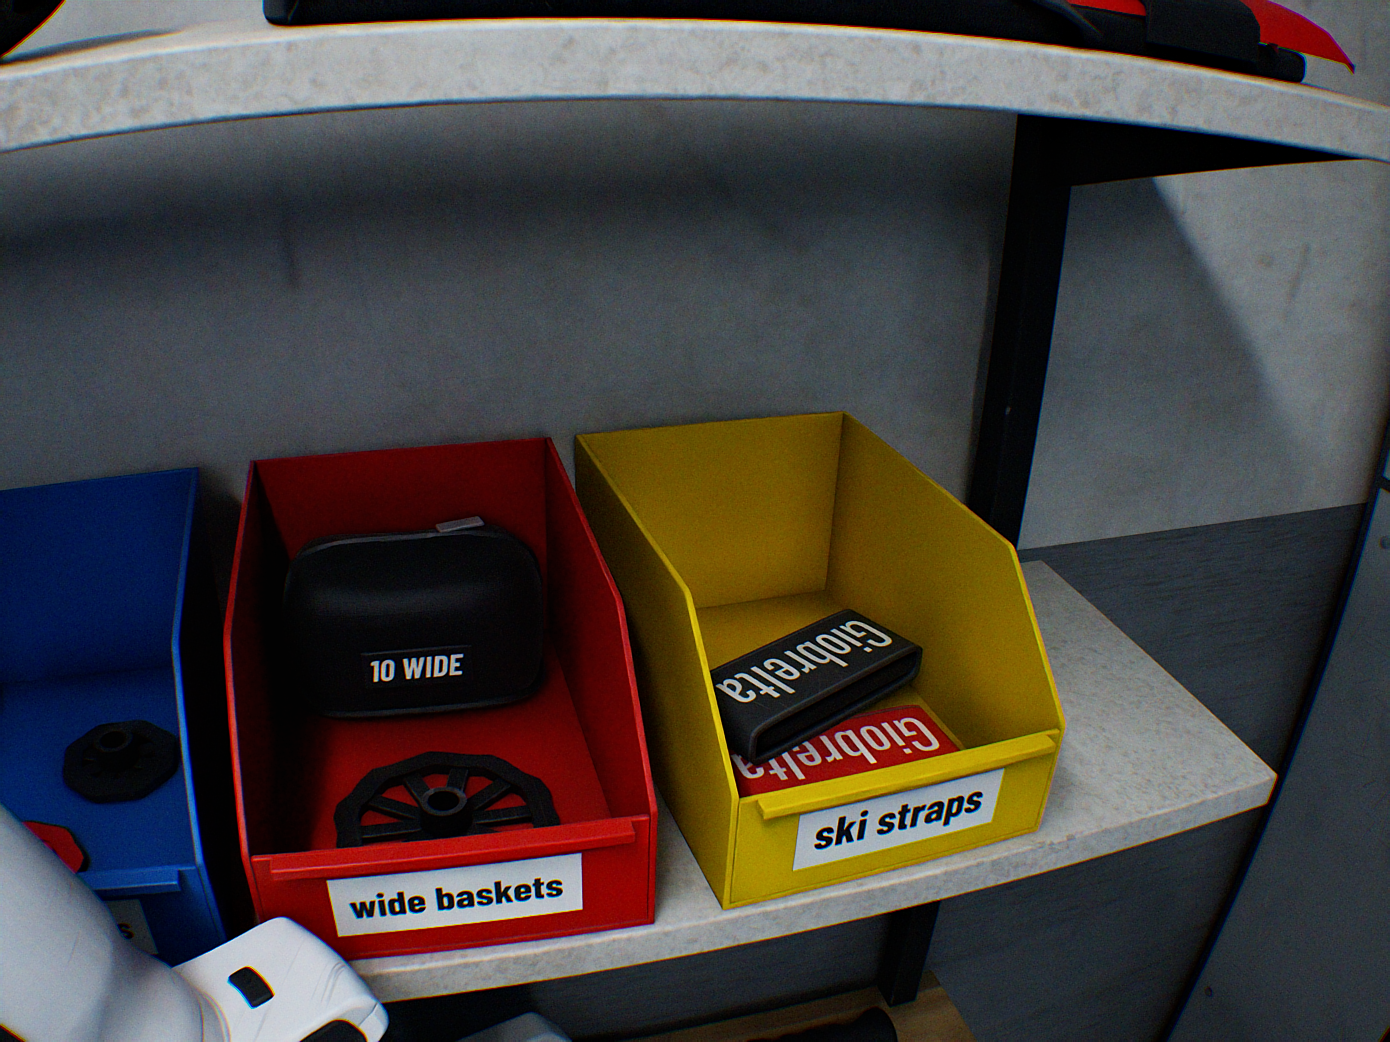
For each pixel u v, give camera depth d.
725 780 0.432
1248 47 0.362
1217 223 0.721
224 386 0.586
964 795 0.469
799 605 0.667
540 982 0.845
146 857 0.451
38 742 0.512
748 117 0.605
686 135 0.600
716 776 0.441
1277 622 0.918
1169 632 0.876
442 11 0.277
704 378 0.666
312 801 0.495
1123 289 0.722
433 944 0.422
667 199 0.613
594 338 0.636
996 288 0.695
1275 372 0.794
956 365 0.711
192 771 0.391
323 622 0.516
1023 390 0.675
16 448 0.562
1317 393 0.818
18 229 0.514
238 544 0.474
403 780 0.508
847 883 0.470
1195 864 1.043
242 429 0.600
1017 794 0.481
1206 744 0.556
